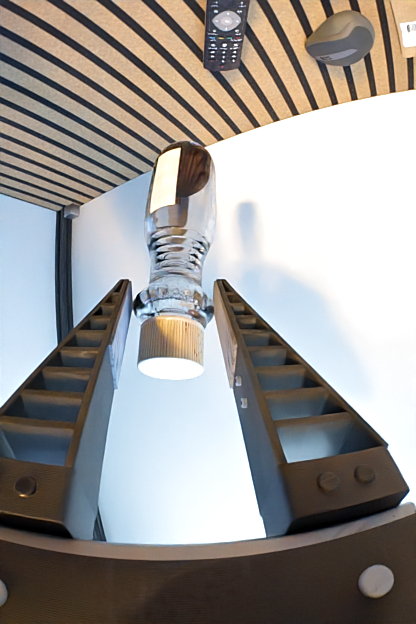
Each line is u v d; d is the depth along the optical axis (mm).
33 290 659
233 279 531
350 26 262
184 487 545
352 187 445
